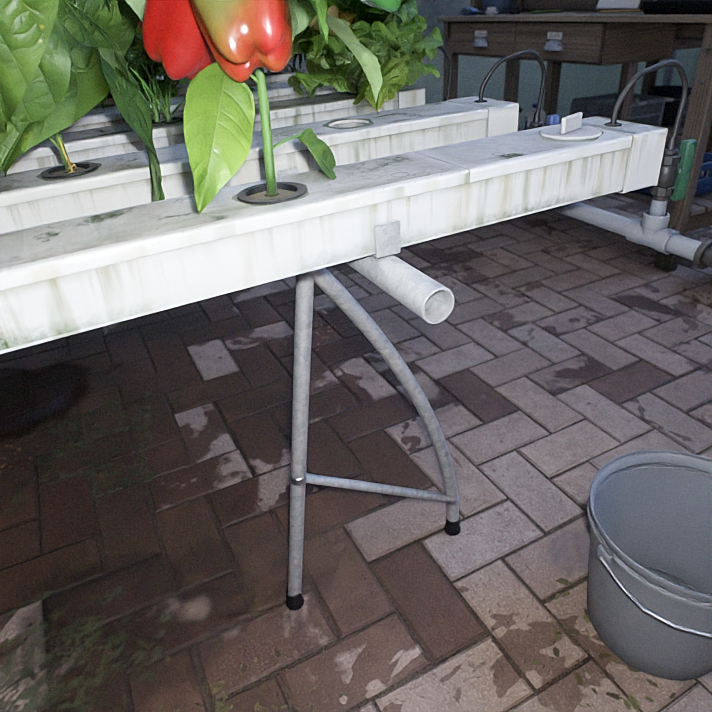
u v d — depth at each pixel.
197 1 0.363
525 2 2.861
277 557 1.084
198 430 1.427
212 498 1.225
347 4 0.878
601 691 0.842
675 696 0.830
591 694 0.840
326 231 0.486
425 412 0.919
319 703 0.850
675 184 0.742
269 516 1.173
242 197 0.488
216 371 1.655
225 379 1.617
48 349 1.818
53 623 0.983
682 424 1.351
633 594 0.781
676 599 0.722
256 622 0.971
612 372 1.556
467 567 1.044
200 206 0.410
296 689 0.869
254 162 0.673
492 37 2.507
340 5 0.873
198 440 1.394
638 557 1.013
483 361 1.635
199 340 1.817
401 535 1.114
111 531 1.158
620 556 0.771
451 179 0.517
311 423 1.434
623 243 2.328
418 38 0.918
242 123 0.413
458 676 0.875
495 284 2.056
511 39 2.412
